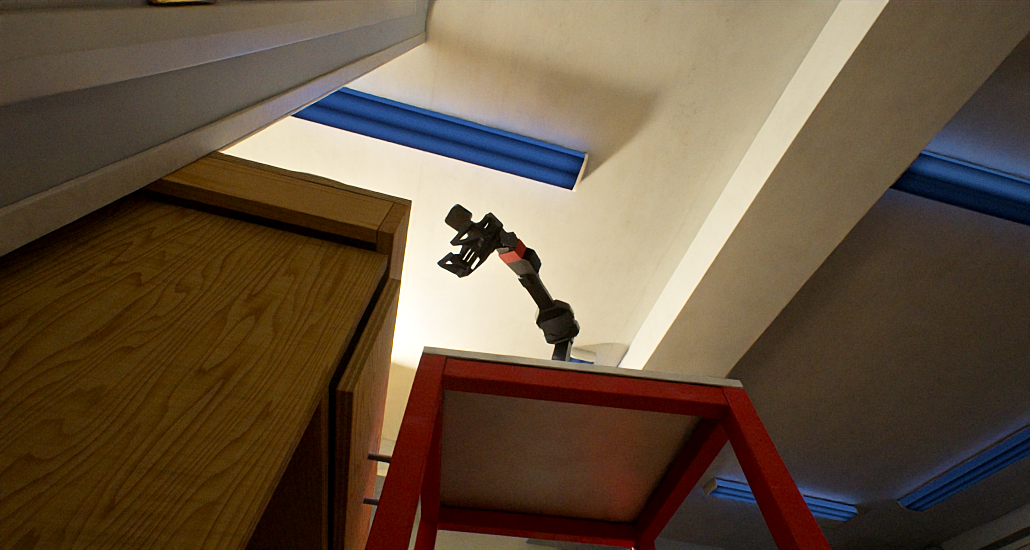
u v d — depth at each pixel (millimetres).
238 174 478
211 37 445
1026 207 1747
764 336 2307
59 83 309
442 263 790
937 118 1415
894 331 2251
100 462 246
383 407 615
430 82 1606
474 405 652
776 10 1433
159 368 300
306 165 1821
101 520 226
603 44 1509
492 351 2452
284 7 571
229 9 467
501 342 2406
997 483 3033
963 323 2200
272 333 349
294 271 416
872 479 3083
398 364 2548
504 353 2458
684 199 1850
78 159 350
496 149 1681
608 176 1802
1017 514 3192
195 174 456
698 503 3394
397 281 490
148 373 295
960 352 2320
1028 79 1536
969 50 1300
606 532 840
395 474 442
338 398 363
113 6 349
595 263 2066
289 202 459
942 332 2242
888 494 3189
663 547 3713
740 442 545
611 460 728
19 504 223
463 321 2322
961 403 2560
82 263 357
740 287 1851
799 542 436
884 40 1289
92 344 302
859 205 1604
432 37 1516
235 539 233
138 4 371
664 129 1677
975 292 2084
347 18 776
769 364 2433
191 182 442
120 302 336
